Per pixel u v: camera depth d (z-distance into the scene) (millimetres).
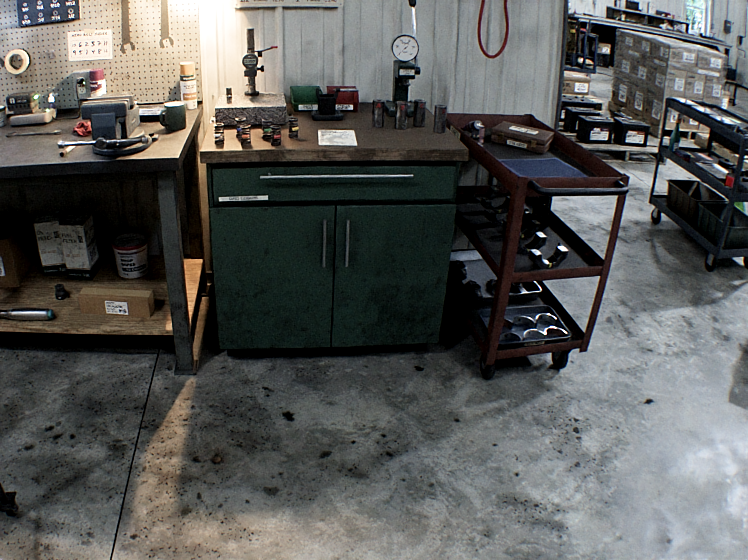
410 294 2207
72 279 2617
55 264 2628
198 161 2711
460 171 2729
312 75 2542
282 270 2159
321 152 1948
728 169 3003
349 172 1999
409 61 2317
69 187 2741
